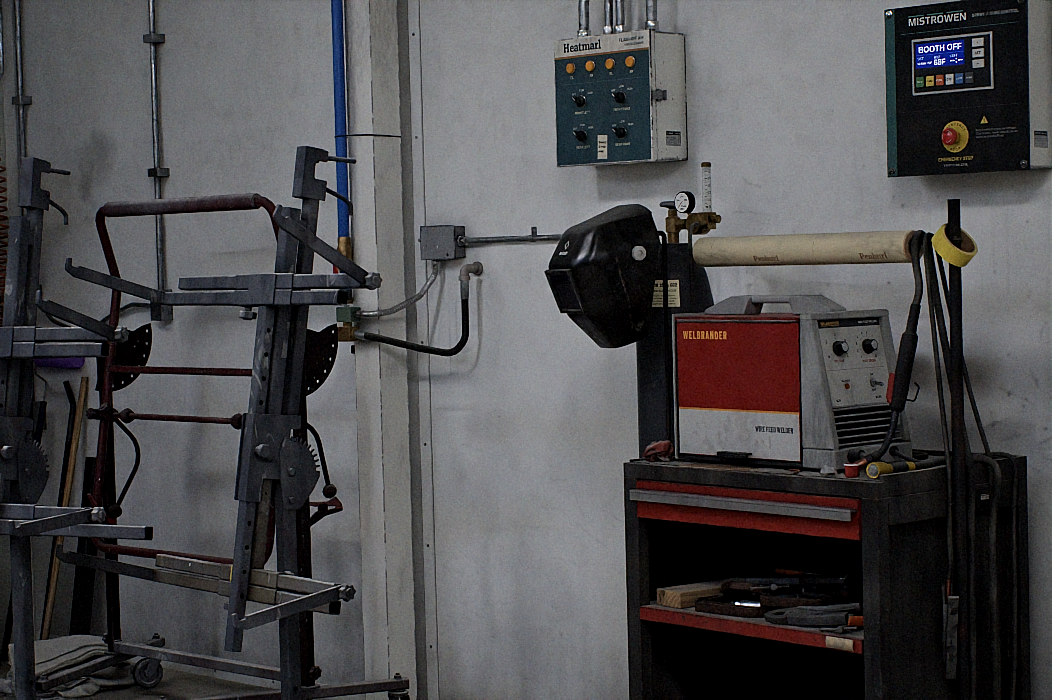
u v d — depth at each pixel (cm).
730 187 547.1
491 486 613.2
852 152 520.3
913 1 506.0
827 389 456.2
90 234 746.2
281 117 670.6
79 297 752.7
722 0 546.0
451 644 628.2
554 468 595.5
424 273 627.7
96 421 749.2
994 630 460.5
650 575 498.9
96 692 688.5
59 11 752.7
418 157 627.1
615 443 579.1
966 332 500.3
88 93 742.8
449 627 628.4
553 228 591.2
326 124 655.8
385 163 621.1
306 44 660.5
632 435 574.6
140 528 492.5
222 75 690.3
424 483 632.2
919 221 507.8
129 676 697.4
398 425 625.8
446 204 620.5
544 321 595.4
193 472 711.4
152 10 710.0
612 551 581.8
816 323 458.0
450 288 621.1
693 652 508.8
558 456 594.2
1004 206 491.6
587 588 588.9
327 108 655.1
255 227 682.3
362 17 618.1
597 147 558.2
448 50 616.8
